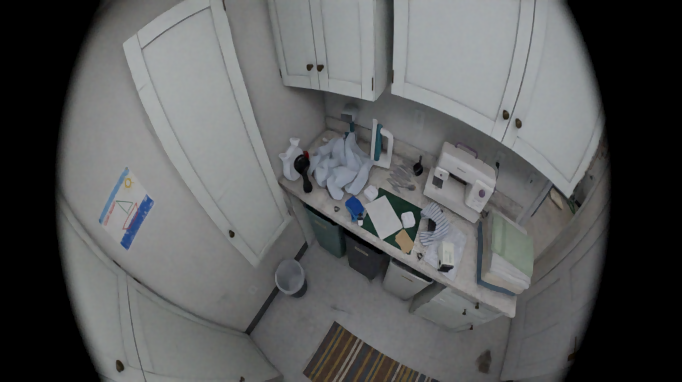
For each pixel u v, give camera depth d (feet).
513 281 1.484
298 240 5.536
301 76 2.727
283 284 4.851
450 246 2.322
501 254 1.713
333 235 4.700
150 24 0.602
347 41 1.935
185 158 1.561
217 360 2.001
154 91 0.965
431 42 1.512
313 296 5.149
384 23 1.797
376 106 3.665
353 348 4.088
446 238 2.637
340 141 3.957
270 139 3.356
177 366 1.042
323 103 4.466
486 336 3.182
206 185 1.954
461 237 2.581
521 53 0.758
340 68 2.259
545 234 4.048
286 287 5.075
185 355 1.360
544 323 1.331
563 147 0.683
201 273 2.583
